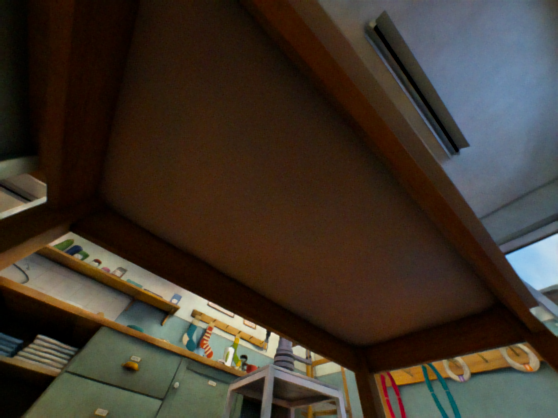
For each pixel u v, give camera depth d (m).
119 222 0.472
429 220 0.405
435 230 0.418
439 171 0.344
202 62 0.286
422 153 0.329
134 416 0.982
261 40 0.265
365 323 0.672
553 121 1.598
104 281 1.711
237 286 0.590
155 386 1.106
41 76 0.334
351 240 0.458
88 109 0.291
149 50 0.283
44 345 0.975
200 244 0.519
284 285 0.589
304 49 0.200
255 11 0.205
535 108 1.561
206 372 1.317
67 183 0.351
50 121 0.272
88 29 0.222
